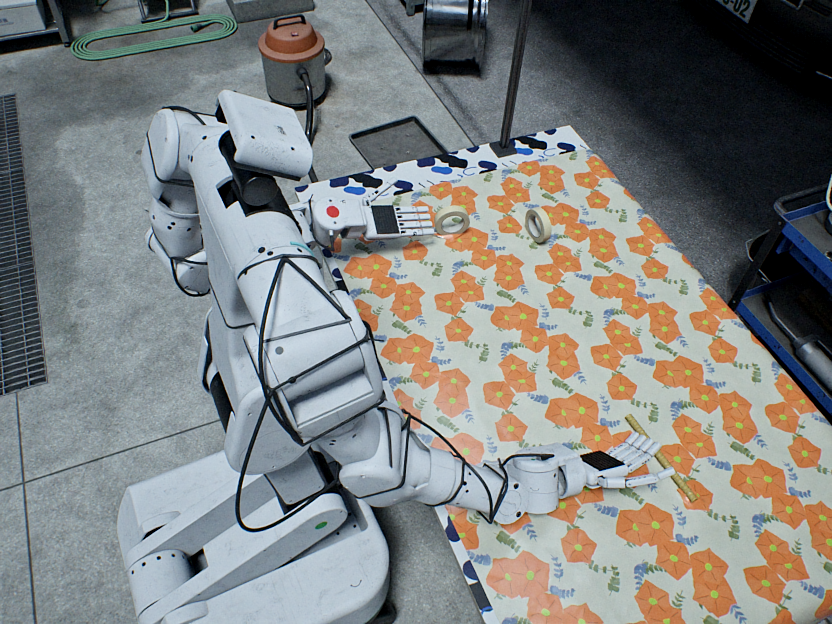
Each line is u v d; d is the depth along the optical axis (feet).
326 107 11.340
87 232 9.347
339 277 5.494
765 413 4.843
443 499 3.792
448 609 6.459
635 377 4.995
